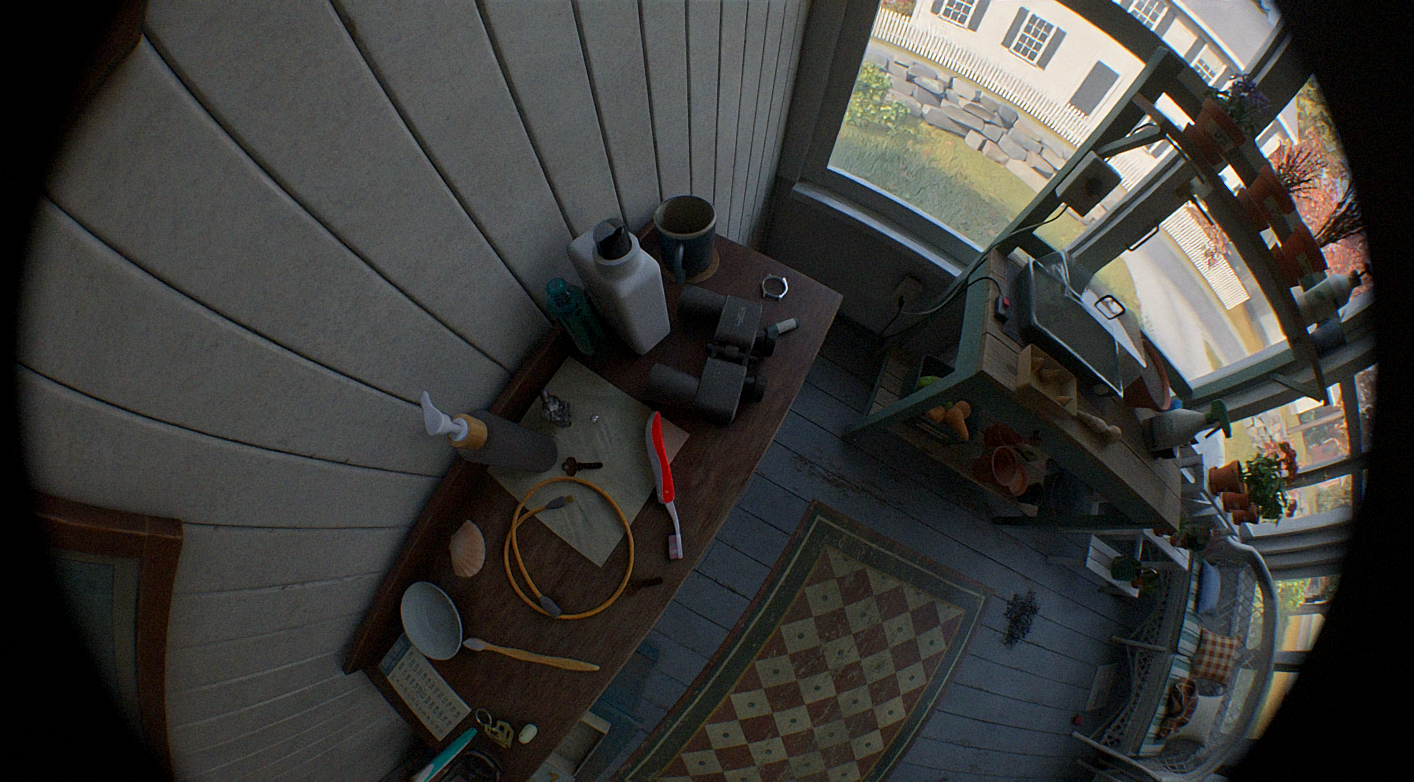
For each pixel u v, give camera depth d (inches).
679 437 15.54
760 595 40.10
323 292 5.68
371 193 5.76
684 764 28.37
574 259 12.57
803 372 16.77
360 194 5.50
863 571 40.64
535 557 13.21
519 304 13.70
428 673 9.90
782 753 28.75
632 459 15.13
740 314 16.19
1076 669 25.61
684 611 39.41
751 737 30.37
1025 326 20.12
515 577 12.74
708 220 17.26
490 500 14.21
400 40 4.02
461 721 9.02
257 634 4.04
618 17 8.54
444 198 7.91
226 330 3.39
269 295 4.26
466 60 5.76
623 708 21.75
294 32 1.97
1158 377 15.73
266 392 4.78
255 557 4.55
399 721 14.78
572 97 9.68
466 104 6.68
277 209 3.71
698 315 16.75
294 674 5.36
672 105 14.72
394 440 9.99
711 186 24.60
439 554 12.88
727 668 35.58
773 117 27.09
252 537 4.50
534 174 10.55
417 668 9.91
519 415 15.98
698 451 15.31
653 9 9.37
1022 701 25.96
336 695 7.82
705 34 12.73
